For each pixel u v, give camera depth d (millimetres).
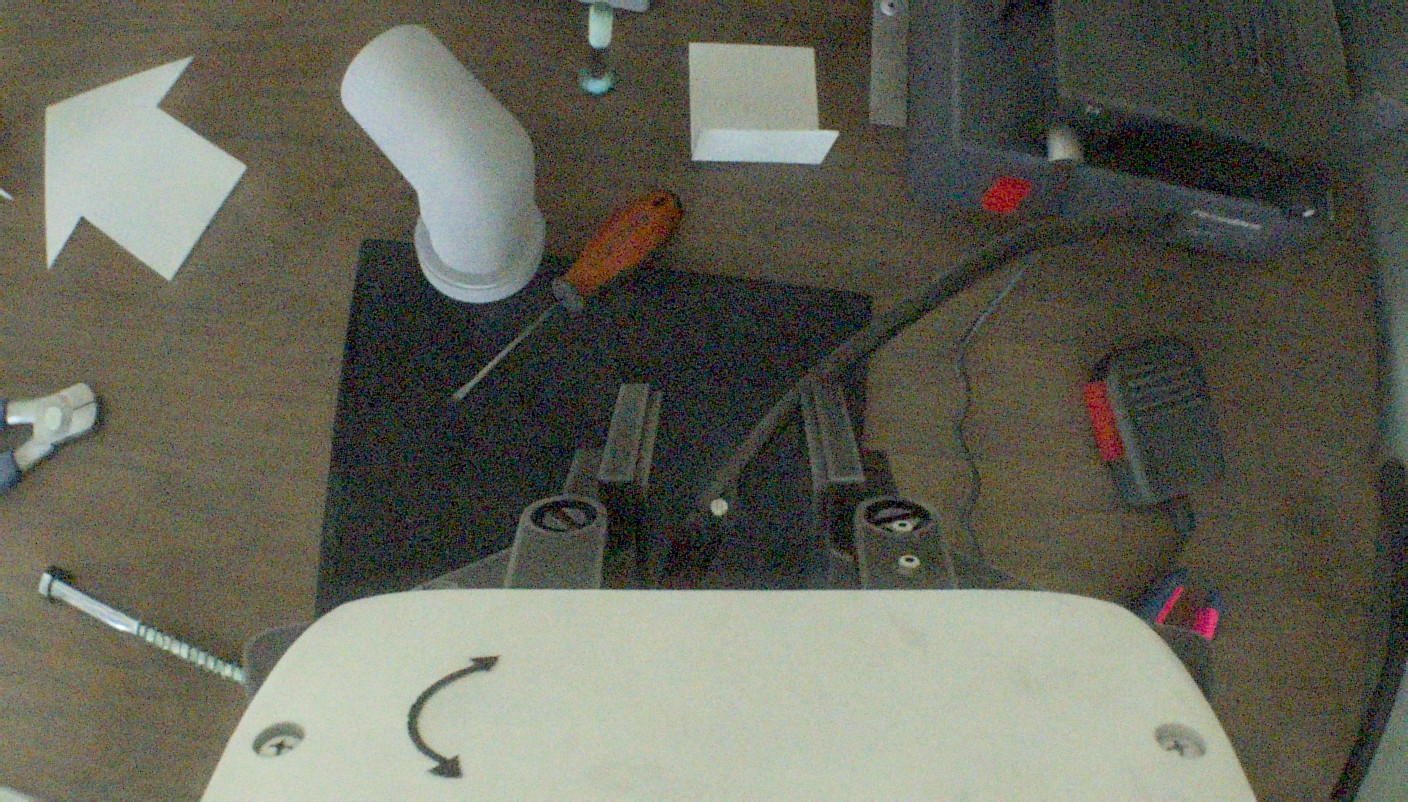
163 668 454
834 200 528
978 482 504
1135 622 108
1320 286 563
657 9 530
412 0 514
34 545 452
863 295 518
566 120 516
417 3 514
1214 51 417
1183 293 548
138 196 481
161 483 466
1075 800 80
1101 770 84
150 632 444
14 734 435
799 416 186
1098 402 510
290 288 487
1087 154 468
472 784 82
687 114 524
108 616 441
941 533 141
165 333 476
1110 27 412
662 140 520
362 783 83
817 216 525
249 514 471
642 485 154
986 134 462
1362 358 561
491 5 519
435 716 92
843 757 85
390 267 491
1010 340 530
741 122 525
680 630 107
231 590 465
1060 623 108
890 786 82
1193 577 527
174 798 446
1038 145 465
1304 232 496
